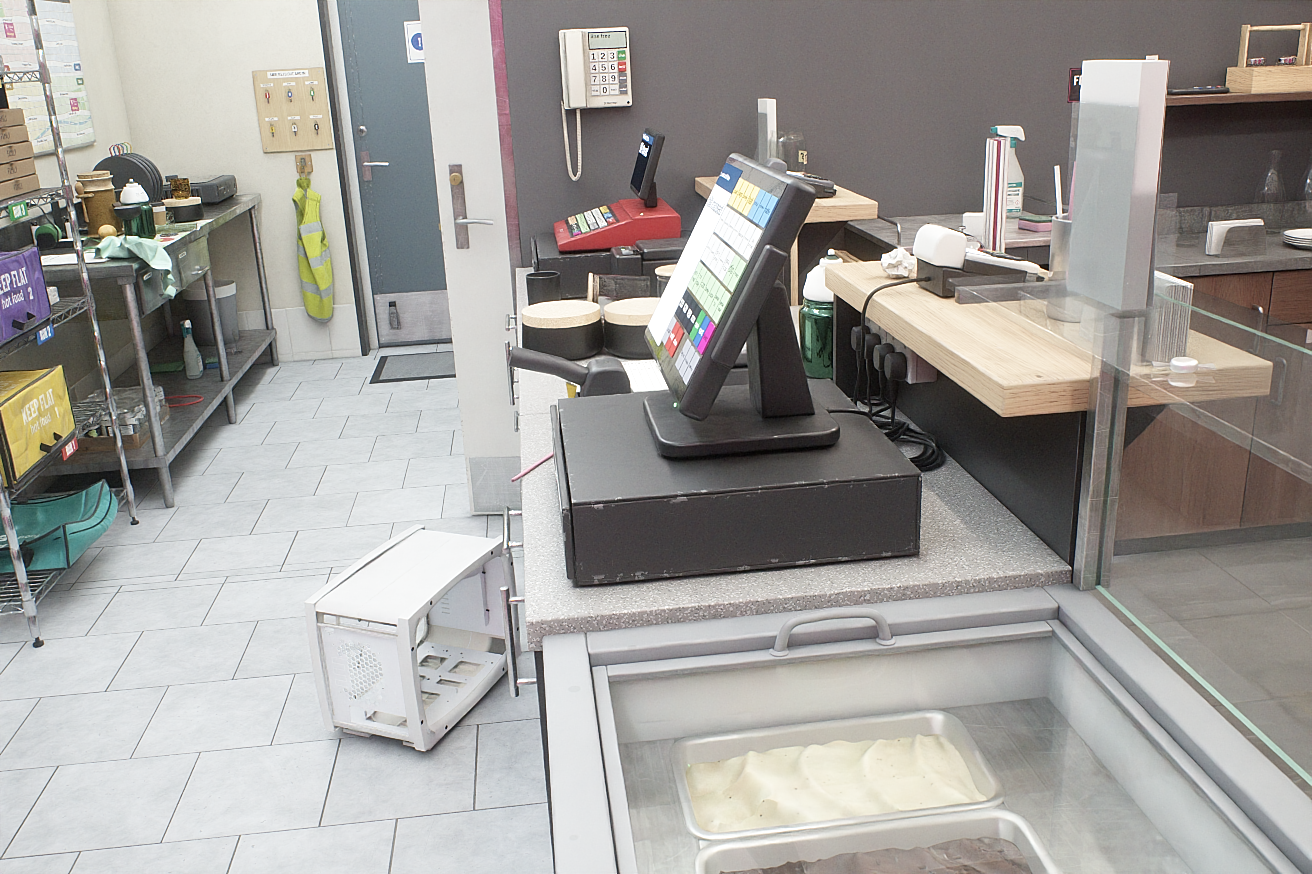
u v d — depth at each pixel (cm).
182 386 496.4
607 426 152.9
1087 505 126.6
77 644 316.9
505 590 153.9
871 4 320.4
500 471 387.3
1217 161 347.9
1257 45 337.9
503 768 253.9
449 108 349.0
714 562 132.3
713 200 153.0
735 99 324.2
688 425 143.7
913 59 326.8
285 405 532.4
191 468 453.8
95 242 436.7
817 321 203.6
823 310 203.3
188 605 337.5
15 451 306.1
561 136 321.5
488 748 261.5
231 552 373.4
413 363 593.4
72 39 493.3
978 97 332.6
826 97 327.2
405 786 249.0
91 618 331.8
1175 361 82.2
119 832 237.2
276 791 249.0
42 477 433.9
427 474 435.9
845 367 195.5
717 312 128.0
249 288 596.6
